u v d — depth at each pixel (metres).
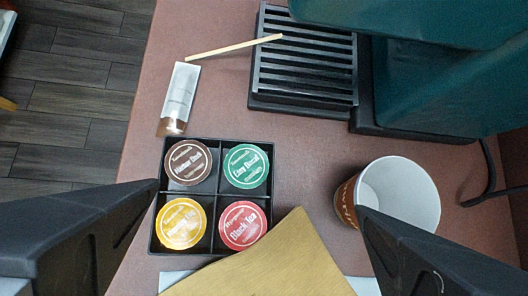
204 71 0.361
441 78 0.227
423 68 0.249
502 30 0.158
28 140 1.148
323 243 0.306
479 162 0.381
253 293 0.282
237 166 0.285
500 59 0.186
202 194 0.287
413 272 0.068
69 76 1.245
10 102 1.141
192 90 0.345
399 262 0.074
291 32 0.347
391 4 0.145
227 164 0.284
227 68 0.366
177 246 0.257
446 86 0.227
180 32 0.371
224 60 0.369
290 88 0.322
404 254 0.073
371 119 0.342
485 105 0.251
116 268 0.074
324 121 0.365
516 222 0.358
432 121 0.297
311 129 0.359
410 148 0.372
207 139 0.301
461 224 0.352
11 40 1.244
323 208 0.333
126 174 0.313
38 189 1.104
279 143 0.348
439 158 0.374
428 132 0.333
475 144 0.388
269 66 0.326
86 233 0.057
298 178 0.339
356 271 0.319
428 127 0.316
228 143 0.314
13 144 1.136
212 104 0.350
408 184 0.285
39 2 1.322
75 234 0.053
